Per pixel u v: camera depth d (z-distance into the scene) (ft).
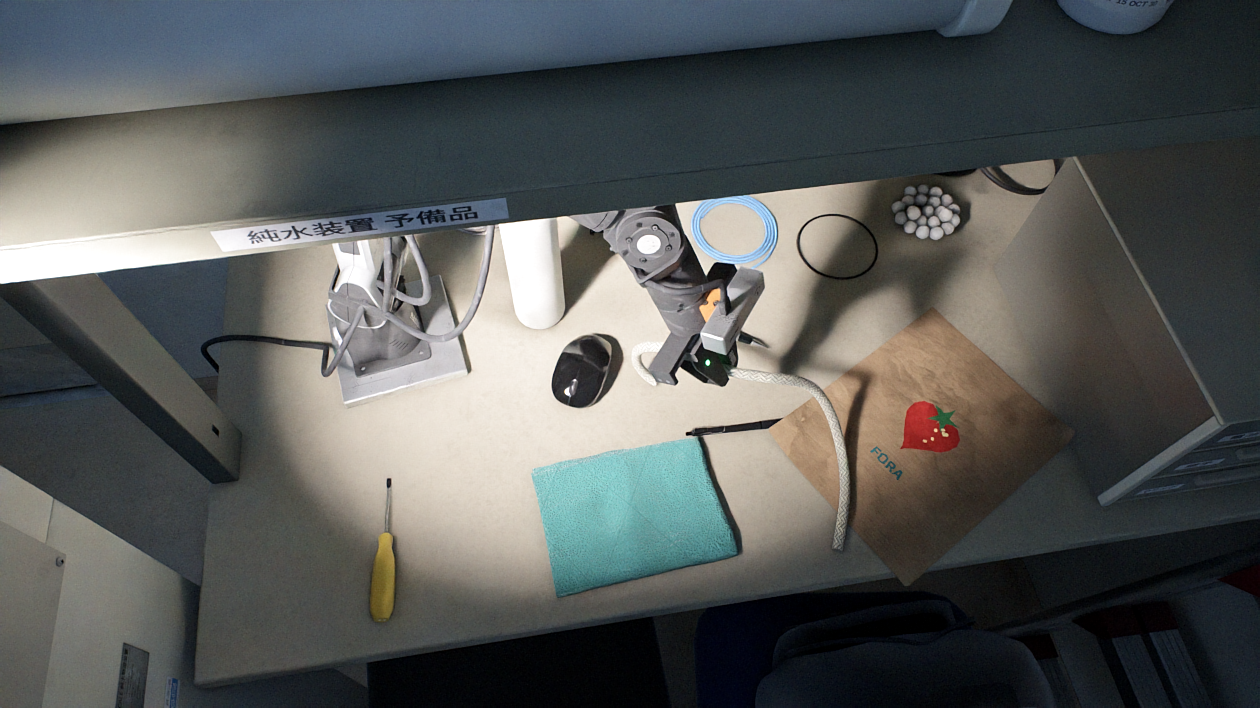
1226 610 4.065
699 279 2.665
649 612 2.941
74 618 2.303
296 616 2.908
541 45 1.545
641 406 3.317
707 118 1.636
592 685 4.333
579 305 3.544
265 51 1.472
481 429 3.260
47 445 6.374
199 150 1.579
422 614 2.917
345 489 3.134
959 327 3.515
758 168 1.602
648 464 3.158
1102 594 4.056
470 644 2.925
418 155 1.580
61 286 2.145
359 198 1.528
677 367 2.773
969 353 3.450
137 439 6.407
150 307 5.616
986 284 3.623
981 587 5.941
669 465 3.157
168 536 6.044
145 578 2.710
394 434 3.245
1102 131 1.671
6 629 1.987
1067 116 1.651
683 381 3.374
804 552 3.041
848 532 3.079
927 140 1.616
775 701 3.723
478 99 1.652
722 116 1.639
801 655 3.697
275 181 1.545
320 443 3.223
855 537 3.070
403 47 1.505
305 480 3.150
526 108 1.642
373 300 2.889
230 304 3.524
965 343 3.473
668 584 2.978
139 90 1.492
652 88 1.673
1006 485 3.169
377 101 1.646
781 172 1.623
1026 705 2.919
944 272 3.651
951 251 3.706
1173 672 3.994
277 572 2.981
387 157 1.576
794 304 3.560
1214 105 1.670
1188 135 1.727
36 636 2.092
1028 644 4.882
